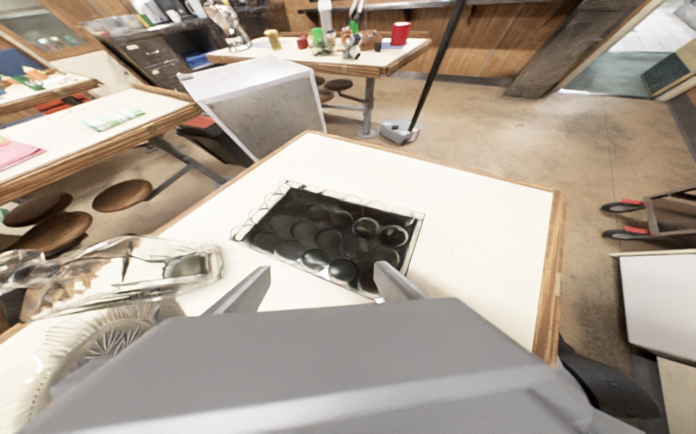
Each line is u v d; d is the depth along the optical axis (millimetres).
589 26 1314
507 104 1837
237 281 283
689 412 493
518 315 226
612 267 848
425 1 1616
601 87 1887
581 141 1402
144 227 1243
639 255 789
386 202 354
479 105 1873
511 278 253
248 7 2146
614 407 397
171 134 2062
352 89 2417
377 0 1922
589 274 838
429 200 348
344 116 1975
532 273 254
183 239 341
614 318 734
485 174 377
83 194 1525
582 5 1243
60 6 1490
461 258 275
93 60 1596
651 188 1092
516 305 233
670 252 707
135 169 1688
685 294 614
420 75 2374
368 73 902
